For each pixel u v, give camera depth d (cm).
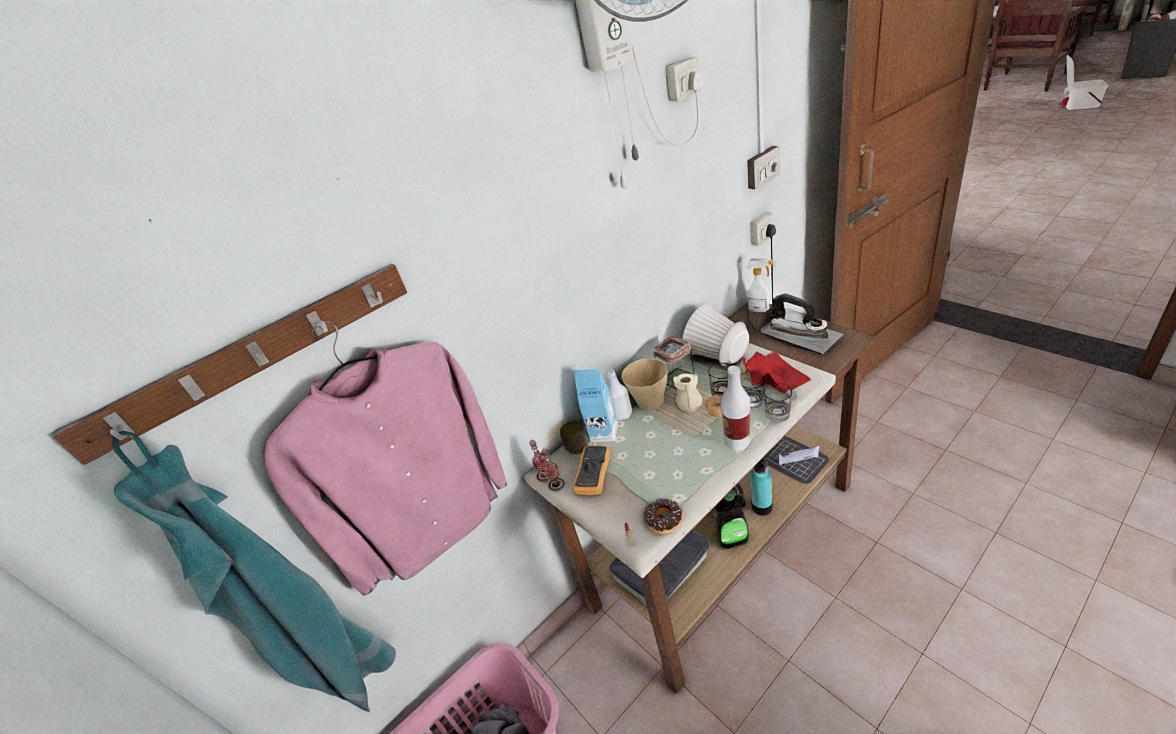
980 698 176.7
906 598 204.8
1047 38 545.4
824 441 235.2
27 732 80.3
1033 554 208.5
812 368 192.7
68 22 83.6
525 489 183.4
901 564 215.1
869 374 298.9
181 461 105.2
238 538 113.3
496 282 149.2
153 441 108.9
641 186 172.6
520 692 197.5
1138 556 200.9
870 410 279.0
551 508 187.9
